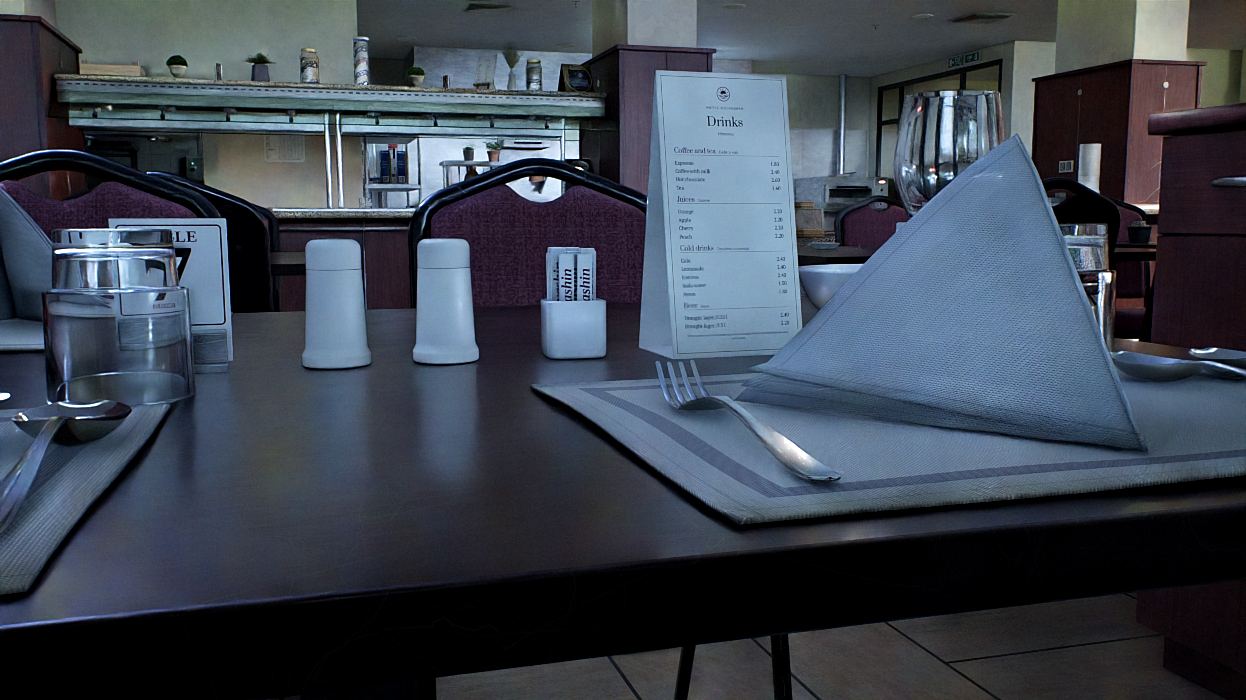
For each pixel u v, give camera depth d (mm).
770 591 328
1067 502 380
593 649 313
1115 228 2599
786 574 329
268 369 726
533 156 13504
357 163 8380
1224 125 1777
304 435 503
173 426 526
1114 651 2133
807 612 332
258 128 6218
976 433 485
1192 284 1877
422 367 733
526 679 2006
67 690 273
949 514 365
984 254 496
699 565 320
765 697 1928
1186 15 7659
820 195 13999
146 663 278
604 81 6789
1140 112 7564
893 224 4326
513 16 10315
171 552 327
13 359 784
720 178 791
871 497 375
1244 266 1774
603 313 775
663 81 781
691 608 321
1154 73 7559
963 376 488
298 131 6438
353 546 331
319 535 343
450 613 300
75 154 1428
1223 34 11638
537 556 321
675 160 781
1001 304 487
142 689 278
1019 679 2003
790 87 14509
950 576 346
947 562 345
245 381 673
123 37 7817
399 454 461
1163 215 1933
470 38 11556
